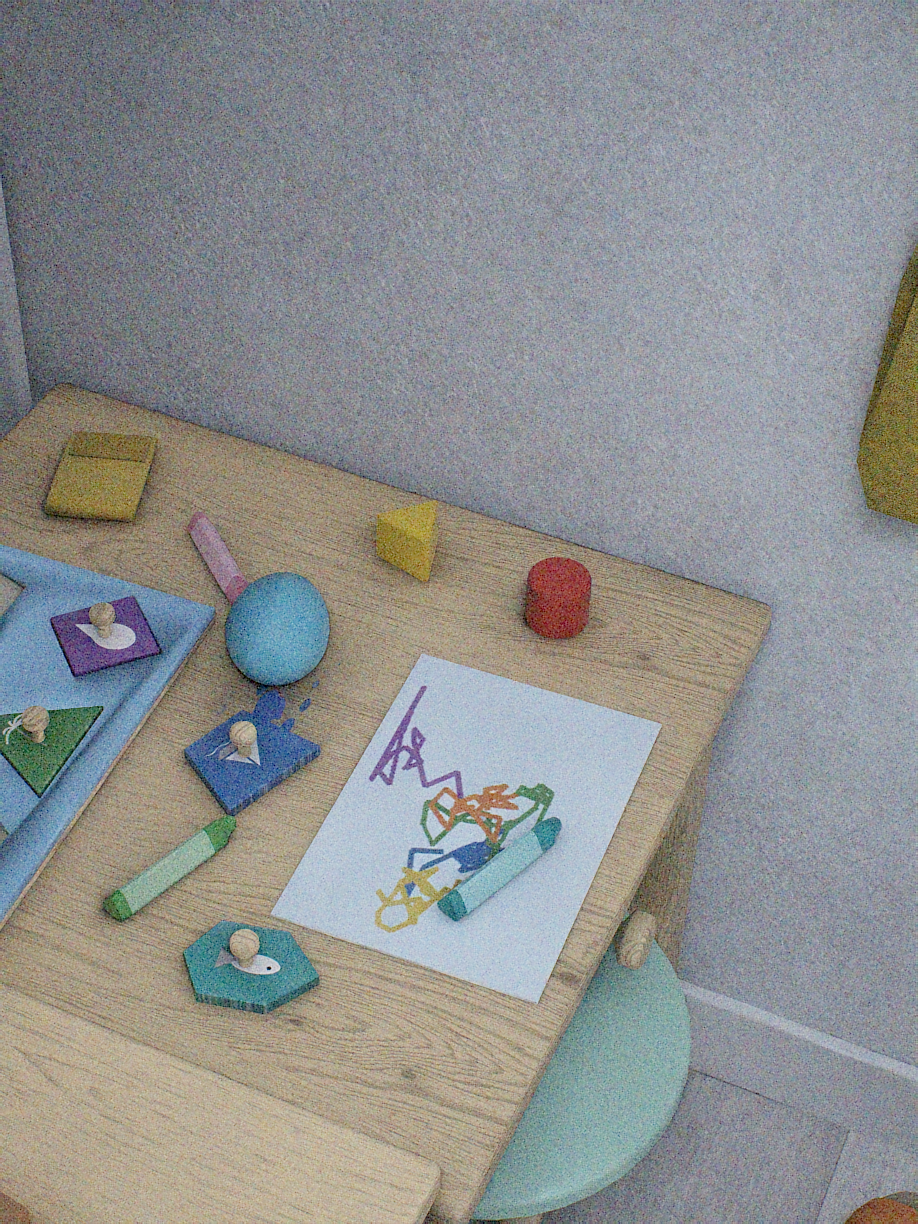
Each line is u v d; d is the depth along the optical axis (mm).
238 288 1348
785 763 1410
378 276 1293
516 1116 1037
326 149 1249
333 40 1198
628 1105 1288
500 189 1214
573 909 1122
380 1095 1037
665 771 1197
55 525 1335
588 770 1194
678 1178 1579
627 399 1272
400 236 1267
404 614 1284
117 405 1425
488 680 1243
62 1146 944
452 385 1324
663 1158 1591
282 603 1202
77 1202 924
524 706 1228
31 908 1115
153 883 1117
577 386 1282
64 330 1440
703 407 1252
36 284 1423
